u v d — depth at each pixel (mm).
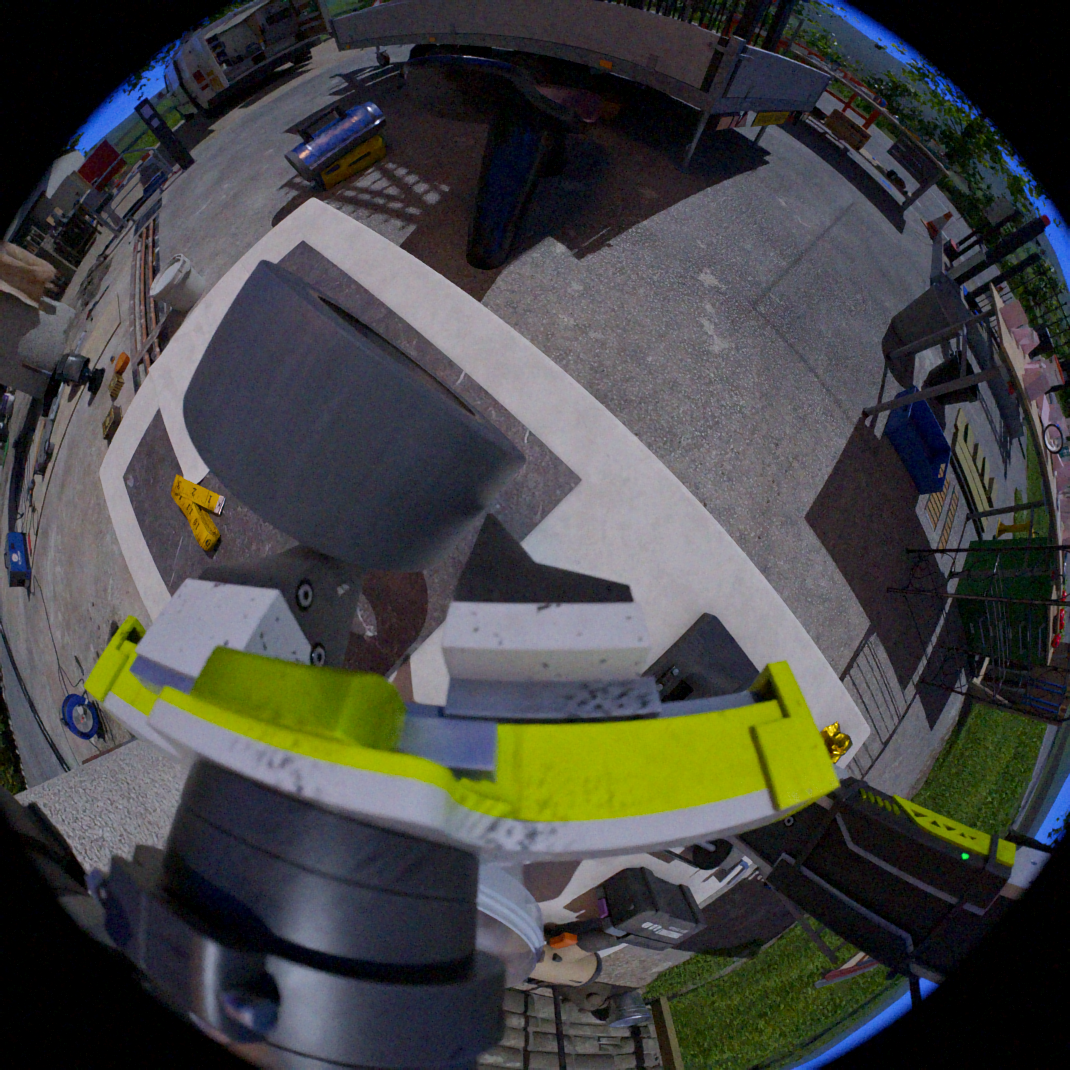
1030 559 611
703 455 1088
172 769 745
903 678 1077
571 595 77
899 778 1051
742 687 233
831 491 1101
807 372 1123
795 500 1093
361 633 308
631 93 1229
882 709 1067
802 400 1115
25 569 819
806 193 1215
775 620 323
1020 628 610
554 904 298
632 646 62
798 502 1093
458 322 328
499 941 236
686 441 1089
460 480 97
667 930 223
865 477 1111
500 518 317
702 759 53
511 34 554
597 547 321
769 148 1240
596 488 324
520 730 60
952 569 1116
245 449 68
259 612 64
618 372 1093
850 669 1070
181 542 304
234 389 64
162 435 309
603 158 1159
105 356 1034
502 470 109
